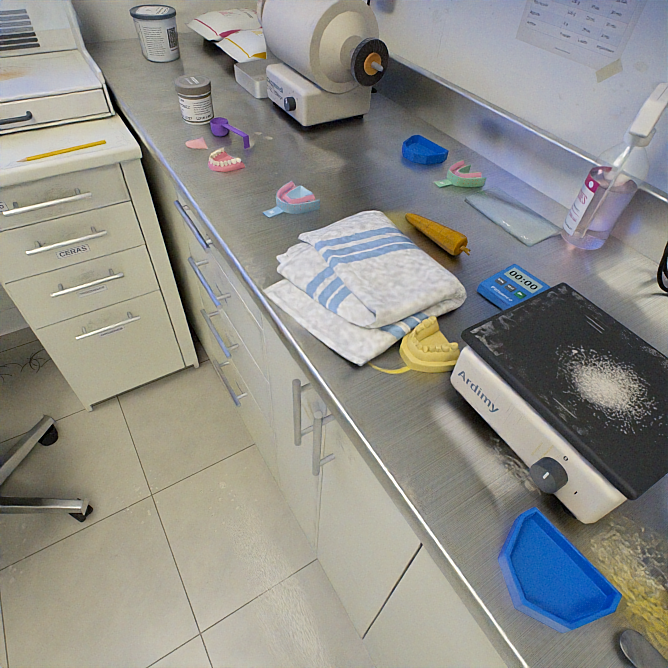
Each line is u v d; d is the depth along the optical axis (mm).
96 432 1437
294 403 634
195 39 1313
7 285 1052
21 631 1078
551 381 403
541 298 478
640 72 652
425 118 1005
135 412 1493
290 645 1086
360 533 725
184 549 1218
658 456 358
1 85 962
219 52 1248
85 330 1229
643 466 351
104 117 1052
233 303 913
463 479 442
